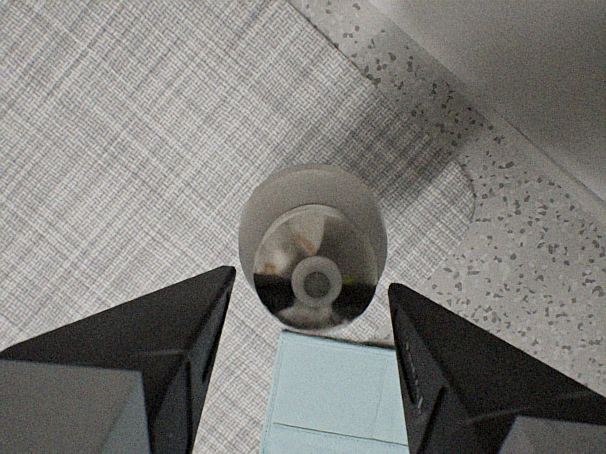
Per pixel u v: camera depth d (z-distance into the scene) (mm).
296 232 75
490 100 169
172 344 65
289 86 179
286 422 192
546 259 189
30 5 177
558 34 167
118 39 178
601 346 193
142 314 74
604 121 170
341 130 181
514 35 167
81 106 181
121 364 58
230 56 178
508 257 189
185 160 183
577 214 186
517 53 168
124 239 187
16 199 185
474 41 167
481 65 168
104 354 60
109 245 187
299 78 179
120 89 180
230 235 186
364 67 180
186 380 68
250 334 191
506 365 70
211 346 88
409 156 182
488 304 191
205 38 178
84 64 179
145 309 76
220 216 185
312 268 70
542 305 191
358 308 77
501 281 190
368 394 191
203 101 180
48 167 184
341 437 193
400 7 166
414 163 183
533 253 188
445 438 65
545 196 186
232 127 181
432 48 167
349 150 182
